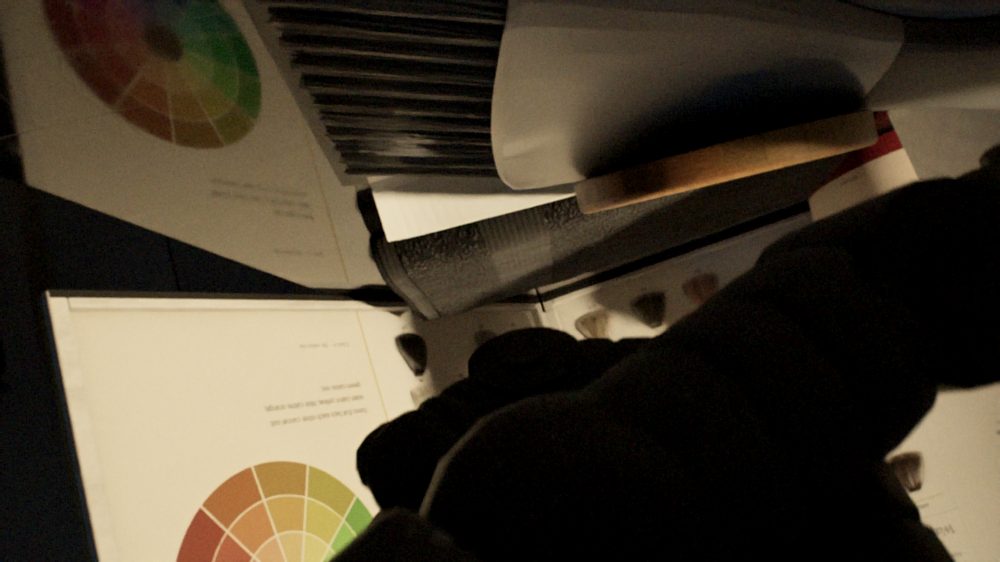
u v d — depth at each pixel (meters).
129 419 0.330
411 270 0.367
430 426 0.075
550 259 0.418
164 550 0.320
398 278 0.370
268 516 0.366
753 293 0.050
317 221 0.337
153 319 0.358
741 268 0.616
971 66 0.213
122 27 0.183
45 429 0.780
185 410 0.353
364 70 0.204
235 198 0.291
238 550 0.347
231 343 0.387
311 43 0.193
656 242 0.454
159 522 0.323
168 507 0.329
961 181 0.052
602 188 0.228
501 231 0.361
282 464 0.384
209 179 0.270
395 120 0.233
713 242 0.617
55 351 0.311
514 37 0.178
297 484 0.386
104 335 0.336
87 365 0.324
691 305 0.619
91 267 0.797
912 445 0.571
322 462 0.404
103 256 0.795
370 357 0.463
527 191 0.307
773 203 0.452
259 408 0.386
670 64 0.192
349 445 0.423
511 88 0.197
